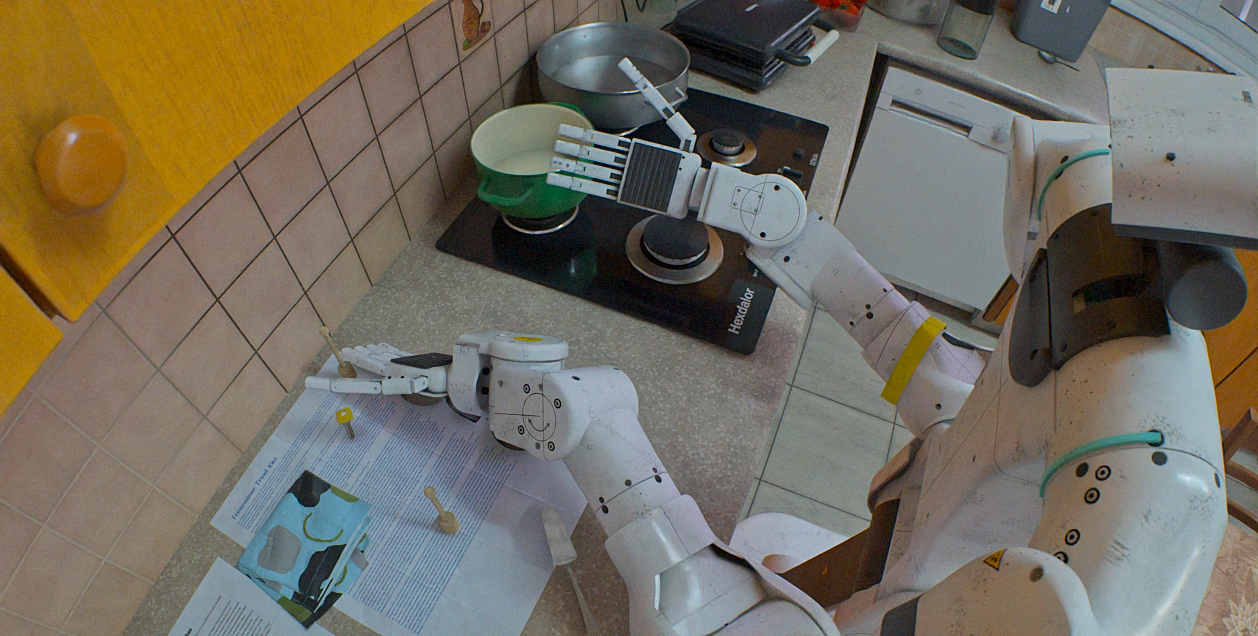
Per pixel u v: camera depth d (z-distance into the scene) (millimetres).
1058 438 267
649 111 989
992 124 1363
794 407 1826
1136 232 214
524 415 563
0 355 159
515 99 1094
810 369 1900
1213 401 219
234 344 686
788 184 634
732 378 803
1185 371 223
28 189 152
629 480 526
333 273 817
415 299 893
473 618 642
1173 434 208
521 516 707
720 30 1112
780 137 1080
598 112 982
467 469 741
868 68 1252
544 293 891
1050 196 363
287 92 244
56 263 172
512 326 859
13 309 160
